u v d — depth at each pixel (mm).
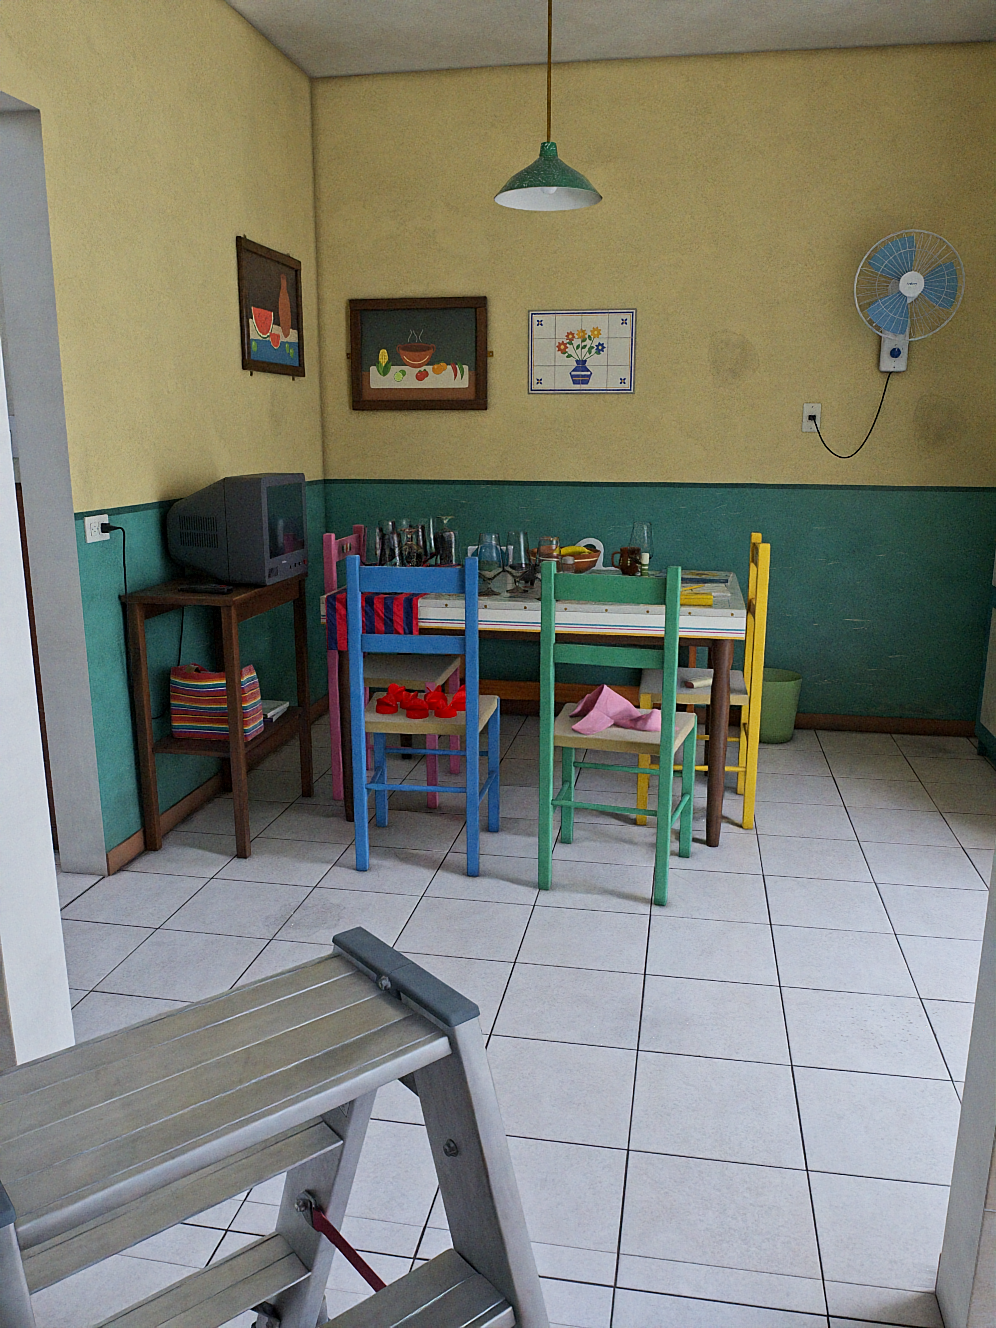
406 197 4279
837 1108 1967
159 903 2819
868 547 4267
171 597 2951
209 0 3346
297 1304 1269
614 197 4136
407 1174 1792
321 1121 1123
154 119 3051
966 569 4218
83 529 2797
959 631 4278
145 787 3120
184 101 3221
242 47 3603
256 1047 878
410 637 2861
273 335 3970
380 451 4543
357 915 2756
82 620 2817
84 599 2816
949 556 4218
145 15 2969
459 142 4193
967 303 3993
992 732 3858
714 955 2548
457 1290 899
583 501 4434
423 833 3317
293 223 4137
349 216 4338
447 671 3596
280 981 984
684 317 4192
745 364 4192
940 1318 1491
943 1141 1872
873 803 3585
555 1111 1961
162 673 3260
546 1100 1994
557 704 4653
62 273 2647
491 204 4226
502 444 4441
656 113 4038
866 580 4299
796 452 4234
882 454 4176
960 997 2353
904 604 4293
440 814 3481
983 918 2736
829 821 3421
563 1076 2069
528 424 4402
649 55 3972
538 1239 1646
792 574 4347
